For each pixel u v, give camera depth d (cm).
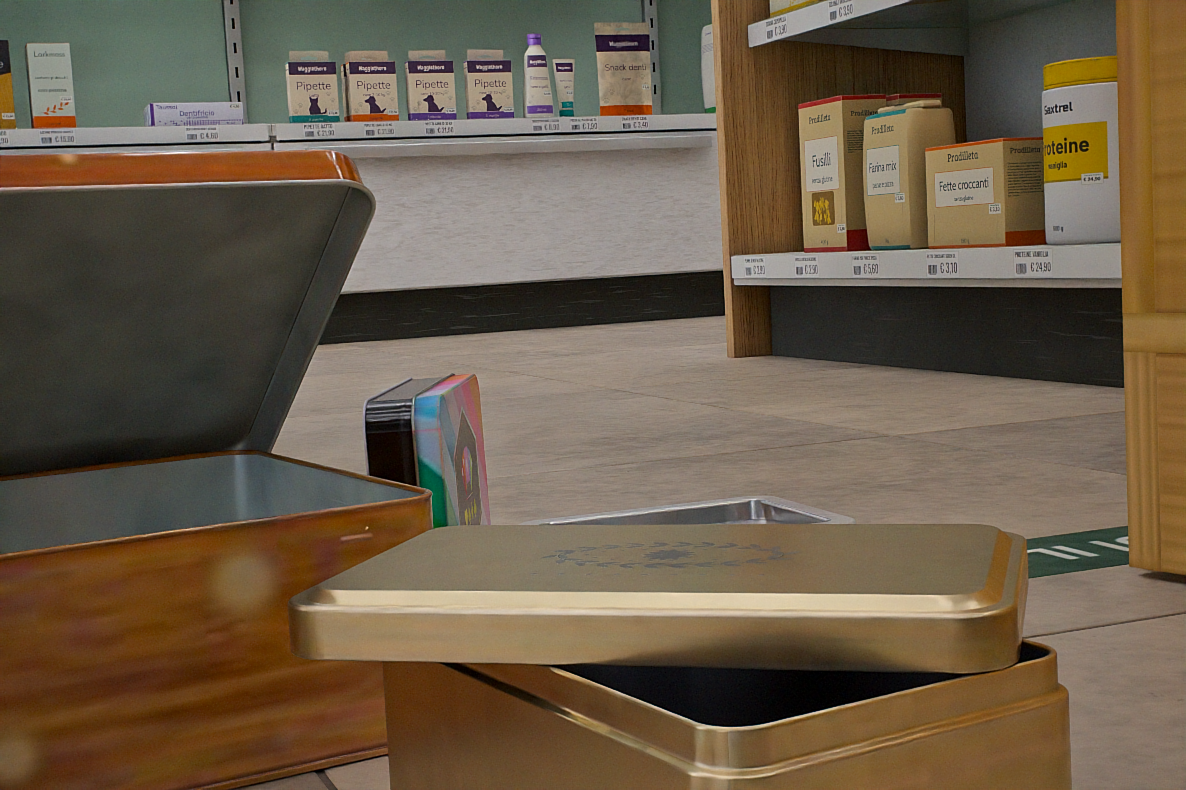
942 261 177.7
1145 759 51.3
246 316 66.0
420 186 320.2
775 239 228.1
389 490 60.6
